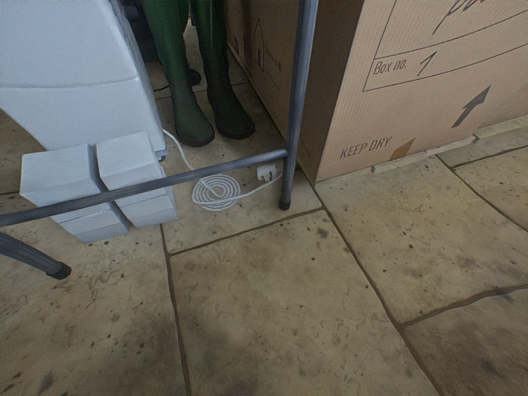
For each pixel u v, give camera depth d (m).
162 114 0.916
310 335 0.529
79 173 0.497
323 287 0.584
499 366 0.519
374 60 0.419
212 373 0.490
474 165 0.803
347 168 0.634
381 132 0.571
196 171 0.493
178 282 0.585
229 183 0.738
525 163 0.806
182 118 0.819
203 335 0.526
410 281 0.595
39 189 0.474
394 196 0.731
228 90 0.842
